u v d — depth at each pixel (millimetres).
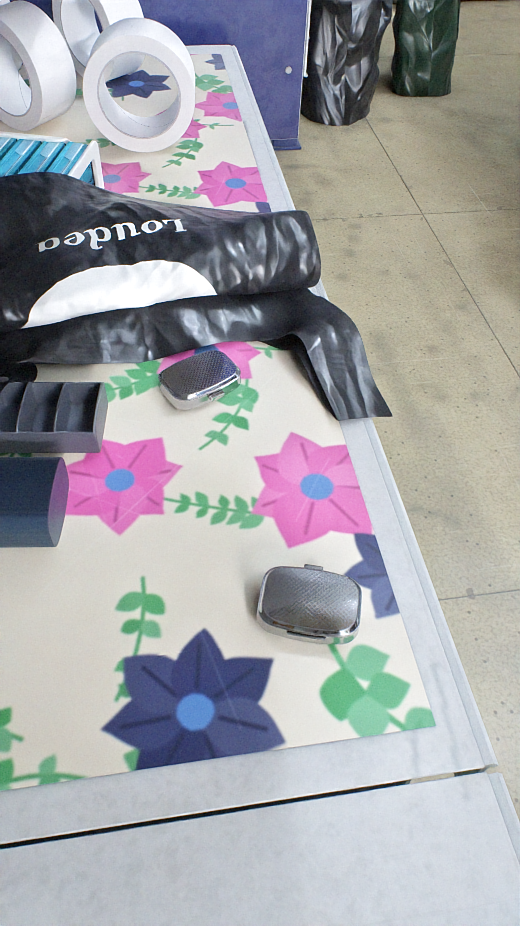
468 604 562
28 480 372
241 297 527
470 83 1296
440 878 284
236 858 287
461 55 1394
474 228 951
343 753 316
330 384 468
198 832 293
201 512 403
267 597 351
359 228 942
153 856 286
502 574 582
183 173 674
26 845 288
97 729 319
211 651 346
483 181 1042
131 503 405
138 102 781
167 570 376
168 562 379
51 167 571
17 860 284
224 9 925
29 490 368
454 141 1130
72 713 323
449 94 1258
